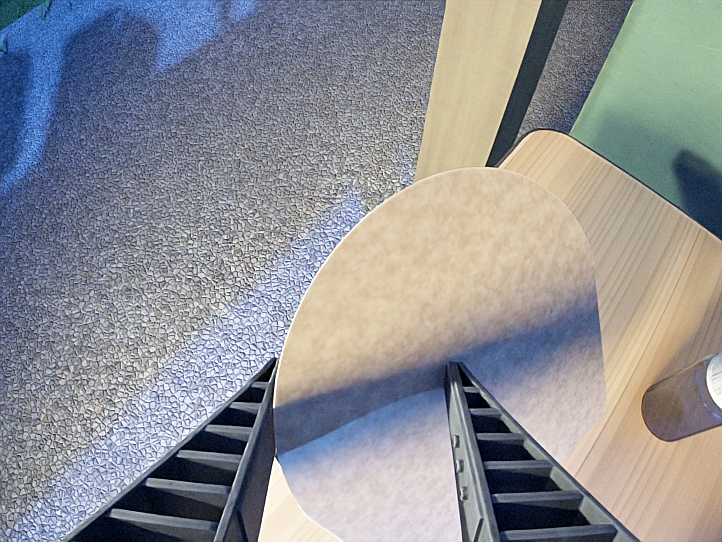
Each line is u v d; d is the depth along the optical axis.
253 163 1.296
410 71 1.479
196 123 1.364
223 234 1.191
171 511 0.106
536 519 0.102
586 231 0.334
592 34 1.624
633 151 0.580
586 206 0.344
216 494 0.101
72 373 1.016
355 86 1.441
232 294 1.116
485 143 0.542
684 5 0.410
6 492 0.883
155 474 0.106
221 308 1.100
